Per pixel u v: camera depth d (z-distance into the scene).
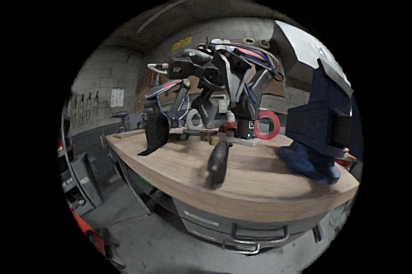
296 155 0.112
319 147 0.064
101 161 0.688
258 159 0.147
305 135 0.105
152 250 0.267
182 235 0.521
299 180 0.075
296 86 0.409
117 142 0.267
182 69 0.118
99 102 0.460
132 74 0.857
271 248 0.164
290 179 0.082
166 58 0.733
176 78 0.134
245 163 0.134
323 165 0.059
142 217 0.581
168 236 0.475
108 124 0.778
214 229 0.165
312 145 0.082
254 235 0.127
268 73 0.206
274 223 0.097
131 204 0.682
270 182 0.084
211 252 0.374
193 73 0.140
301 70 0.224
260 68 0.230
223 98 0.723
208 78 0.132
